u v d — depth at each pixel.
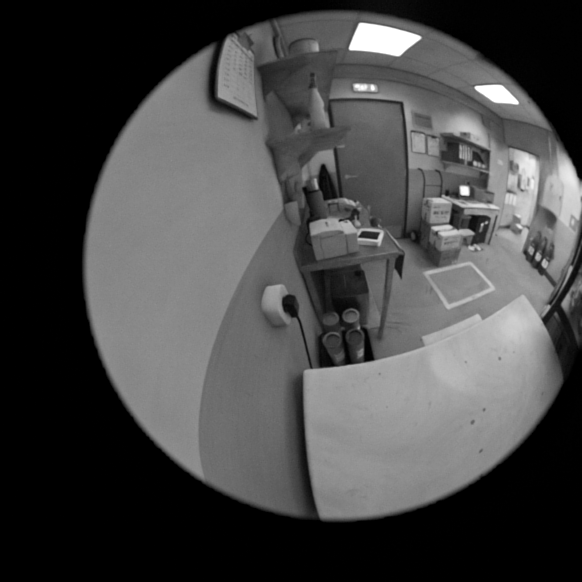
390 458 0.131
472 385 0.210
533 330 0.210
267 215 0.400
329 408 0.252
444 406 0.199
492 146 1.228
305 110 0.773
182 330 0.100
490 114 0.879
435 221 1.795
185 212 0.121
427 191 1.960
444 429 0.152
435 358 0.303
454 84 0.677
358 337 0.589
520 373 0.146
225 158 0.192
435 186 1.911
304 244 0.835
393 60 0.591
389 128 1.420
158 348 0.060
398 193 1.973
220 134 0.159
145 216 0.062
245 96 0.171
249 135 0.268
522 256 1.580
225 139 0.178
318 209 0.853
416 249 2.139
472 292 1.360
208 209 0.166
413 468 0.091
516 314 0.295
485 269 1.579
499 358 0.225
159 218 0.082
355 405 0.253
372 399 0.259
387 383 0.284
